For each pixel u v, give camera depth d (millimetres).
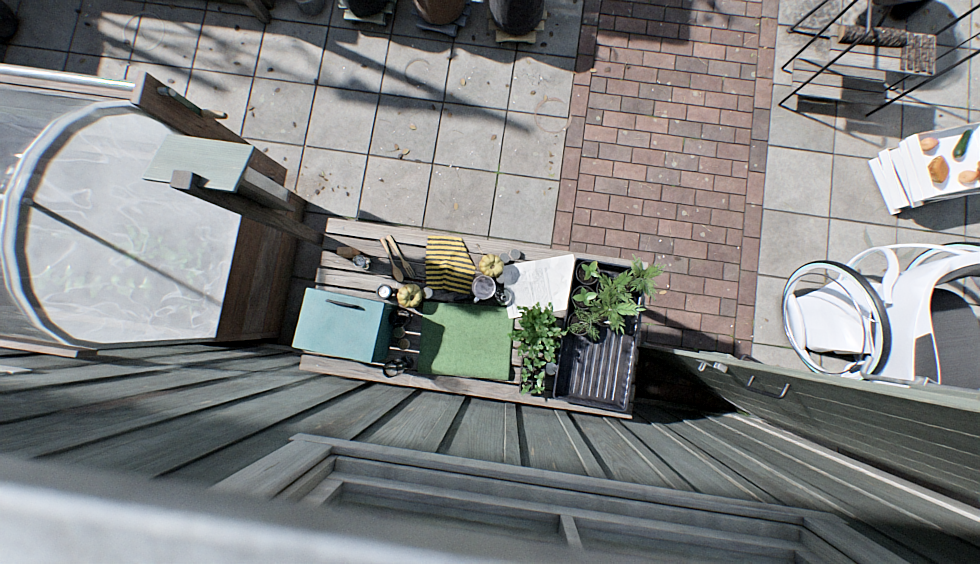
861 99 2366
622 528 807
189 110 1492
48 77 1359
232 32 2564
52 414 854
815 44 2533
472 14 2566
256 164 1901
